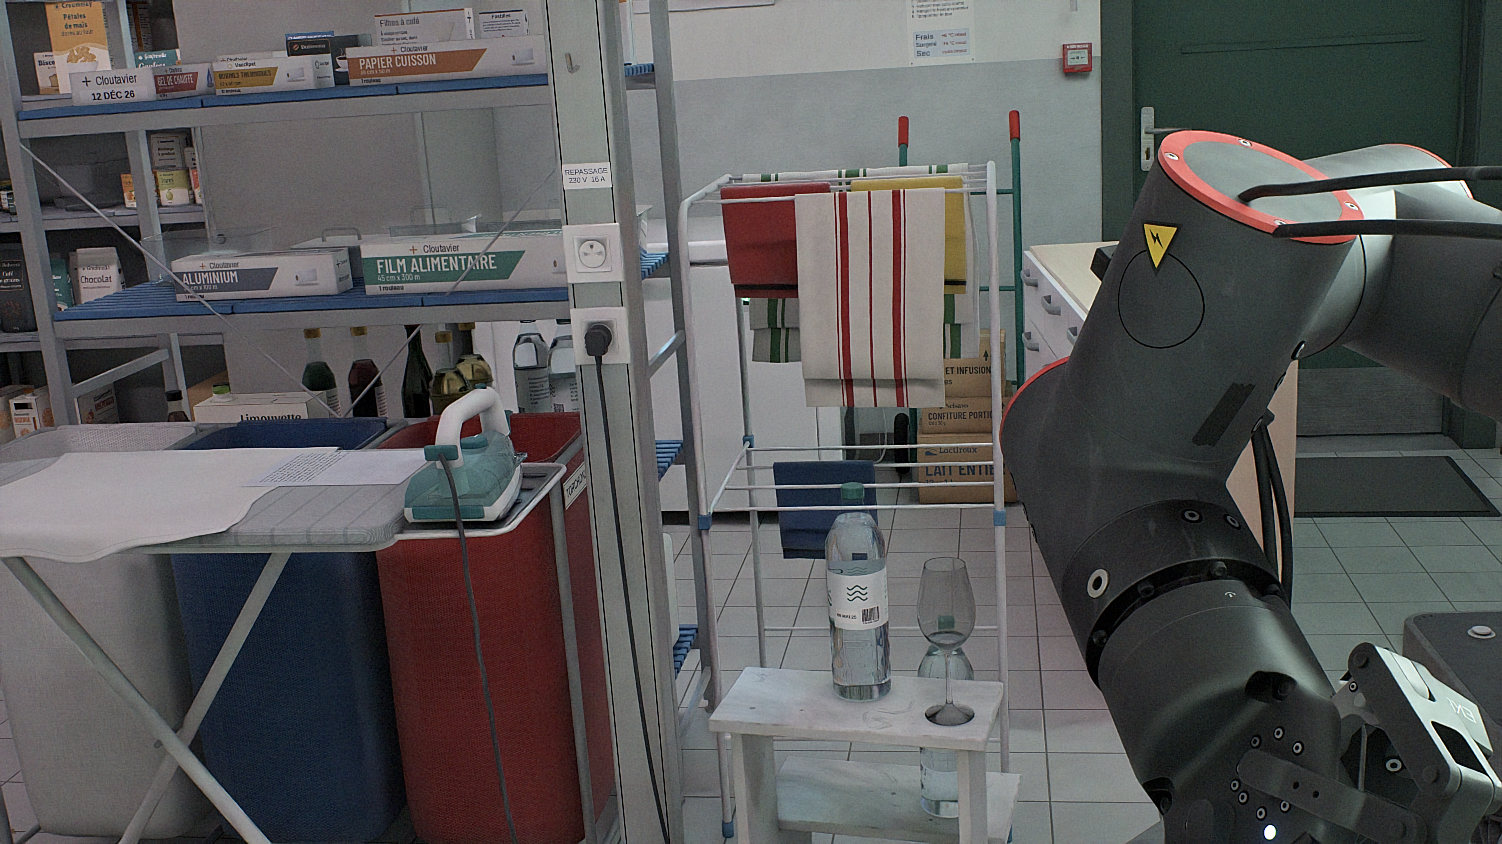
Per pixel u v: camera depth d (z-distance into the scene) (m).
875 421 5.137
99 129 2.773
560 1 2.083
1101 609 0.559
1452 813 0.438
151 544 1.948
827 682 2.280
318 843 2.686
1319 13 4.743
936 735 2.090
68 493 2.157
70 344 5.011
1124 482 0.587
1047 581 3.985
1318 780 0.470
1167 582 0.552
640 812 2.394
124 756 2.681
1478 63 4.572
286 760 2.630
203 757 2.776
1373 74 4.766
